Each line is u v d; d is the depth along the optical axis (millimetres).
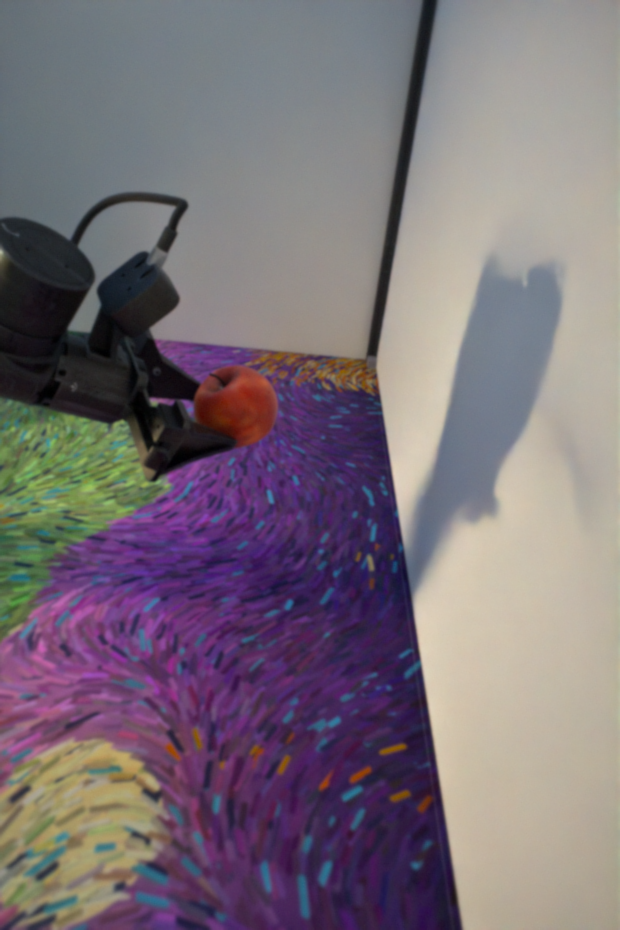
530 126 447
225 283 1154
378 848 473
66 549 710
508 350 449
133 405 477
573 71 379
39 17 936
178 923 422
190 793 495
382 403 1074
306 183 1053
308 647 625
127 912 425
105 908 426
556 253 378
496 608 425
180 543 736
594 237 330
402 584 713
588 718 291
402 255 1002
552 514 349
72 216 1095
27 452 862
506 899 366
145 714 548
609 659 277
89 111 1003
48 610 634
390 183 1050
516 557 397
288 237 1104
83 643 604
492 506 452
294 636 635
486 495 468
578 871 288
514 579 397
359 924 431
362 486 868
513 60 504
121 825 470
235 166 1042
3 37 951
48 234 388
